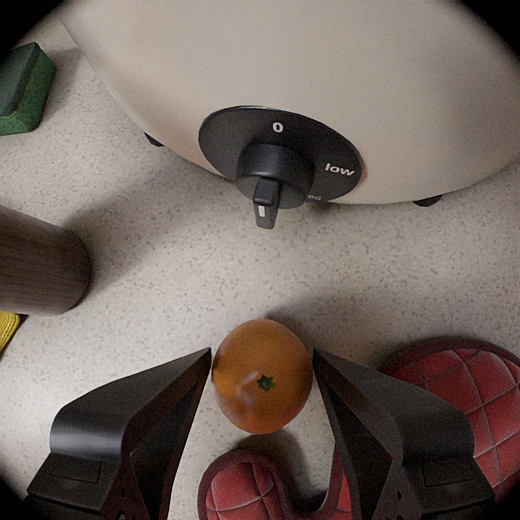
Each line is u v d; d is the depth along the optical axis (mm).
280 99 86
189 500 151
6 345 169
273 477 136
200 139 119
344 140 97
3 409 162
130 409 70
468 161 108
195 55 77
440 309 164
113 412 68
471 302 164
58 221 181
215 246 175
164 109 114
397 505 61
